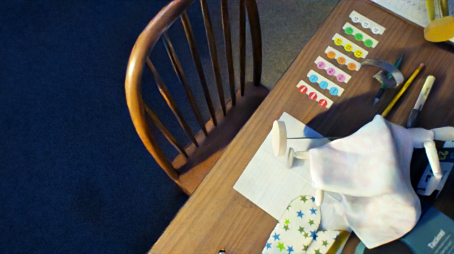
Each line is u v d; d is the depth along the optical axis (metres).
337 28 0.775
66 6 1.621
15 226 1.319
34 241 1.305
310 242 0.622
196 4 1.659
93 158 1.406
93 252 1.298
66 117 1.457
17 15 1.597
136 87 0.548
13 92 1.482
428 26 0.735
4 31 1.569
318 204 0.616
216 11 1.652
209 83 1.530
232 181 0.658
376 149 0.602
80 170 1.389
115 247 1.306
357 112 0.713
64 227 1.321
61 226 1.323
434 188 0.626
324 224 0.640
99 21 1.606
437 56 0.760
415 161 0.685
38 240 1.307
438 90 0.735
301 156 0.651
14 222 1.323
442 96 0.731
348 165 0.611
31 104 1.469
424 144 0.619
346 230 0.639
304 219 0.639
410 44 0.768
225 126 0.992
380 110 0.717
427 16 0.786
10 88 1.488
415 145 0.627
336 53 0.755
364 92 0.728
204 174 0.946
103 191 1.368
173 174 0.888
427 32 0.738
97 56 1.552
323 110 0.712
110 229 1.325
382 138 0.601
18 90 1.486
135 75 0.532
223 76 1.545
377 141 0.603
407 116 0.714
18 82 1.497
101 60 1.546
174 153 1.424
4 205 1.341
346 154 0.620
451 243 0.602
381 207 0.623
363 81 0.736
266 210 0.644
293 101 0.716
